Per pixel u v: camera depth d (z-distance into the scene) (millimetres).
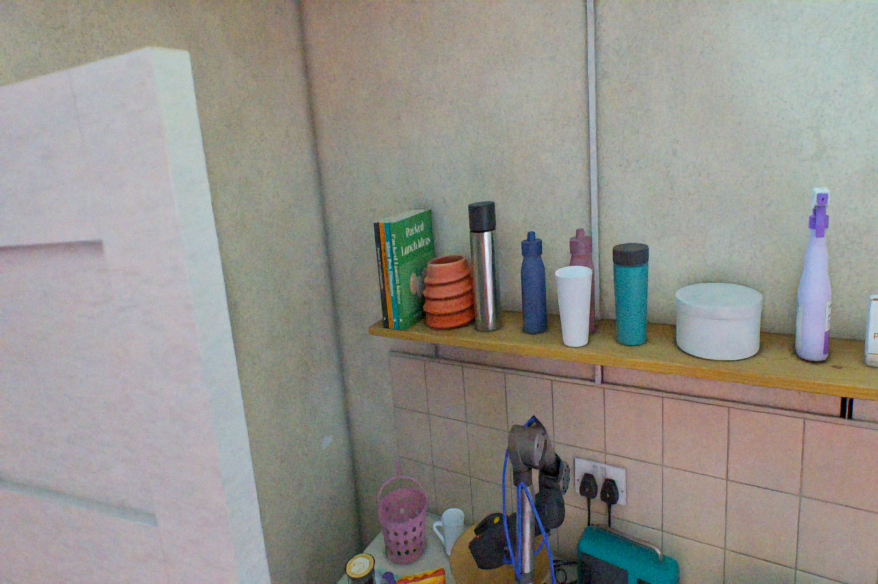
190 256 453
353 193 1765
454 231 1577
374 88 1634
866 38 994
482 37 1409
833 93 1036
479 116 1459
